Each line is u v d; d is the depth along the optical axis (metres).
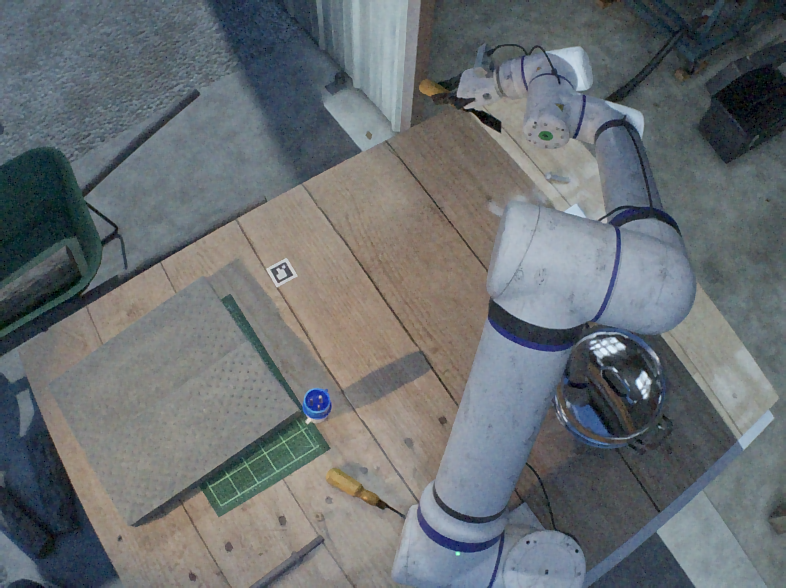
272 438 1.402
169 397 1.374
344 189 1.653
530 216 0.788
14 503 2.045
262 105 2.828
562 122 1.202
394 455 1.392
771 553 2.042
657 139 2.788
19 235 2.118
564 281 0.774
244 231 1.605
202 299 1.463
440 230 1.608
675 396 1.440
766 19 2.957
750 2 2.651
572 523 1.328
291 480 1.368
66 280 2.011
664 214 0.858
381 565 1.296
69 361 1.466
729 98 2.655
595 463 1.381
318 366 1.471
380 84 2.616
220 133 2.768
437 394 1.447
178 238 2.562
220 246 1.588
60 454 1.374
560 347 0.830
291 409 1.371
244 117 2.802
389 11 2.167
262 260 1.574
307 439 1.402
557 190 1.659
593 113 1.217
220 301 1.463
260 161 2.707
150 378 1.387
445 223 1.616
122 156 2.202
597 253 0.766
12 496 2.128
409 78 2.303
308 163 2.702
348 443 1.402
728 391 1.442
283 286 1.547
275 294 1.539
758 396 1.435
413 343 1.494
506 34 3.025
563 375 1.240
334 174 1.671
